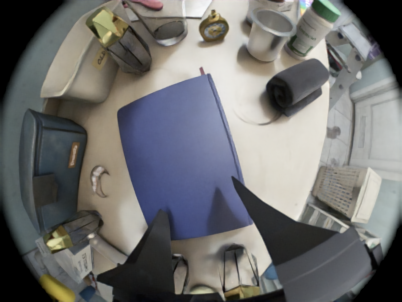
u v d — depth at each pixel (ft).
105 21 0.222
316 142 0.528
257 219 0.184
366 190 1.367
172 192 0.545
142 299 0.167
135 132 0.551
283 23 0.341
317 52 0.493
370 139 2.106
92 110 0.639
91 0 0.354
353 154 2.825
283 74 0.372
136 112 0.548
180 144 0.534
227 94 0.564
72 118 0.663
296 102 0.414
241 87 0.557
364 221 1.394
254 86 0.550
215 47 0.558
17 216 0.315
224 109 0.568
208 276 0.607
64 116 0.675
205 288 0.574
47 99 0.541
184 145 0.533
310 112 0.526
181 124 0.531
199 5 0.528
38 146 0.313
